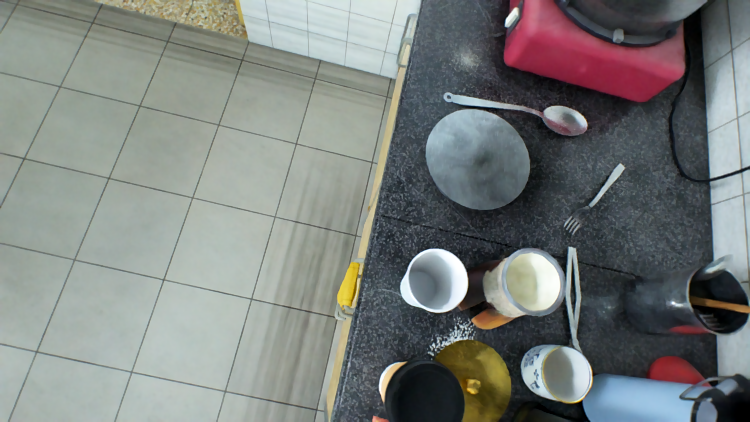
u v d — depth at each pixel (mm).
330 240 1471
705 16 842
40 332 1266
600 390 556
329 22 1452
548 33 638
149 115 1505
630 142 741
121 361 1276
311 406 1316
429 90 713
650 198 715
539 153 708
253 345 1341
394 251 626
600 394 552
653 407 462
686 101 786
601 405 544
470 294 596
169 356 1298
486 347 603
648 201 712
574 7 641
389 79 1685
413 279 613
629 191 713
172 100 1533
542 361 532
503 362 600
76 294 1310
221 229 1429
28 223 1347
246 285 1389
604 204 699
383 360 581
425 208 652
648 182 723
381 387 526
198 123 1522
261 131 1547
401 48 969
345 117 1611
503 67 747
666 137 756
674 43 663
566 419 489
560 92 750
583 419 596
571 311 629
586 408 575
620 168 720
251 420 1282
